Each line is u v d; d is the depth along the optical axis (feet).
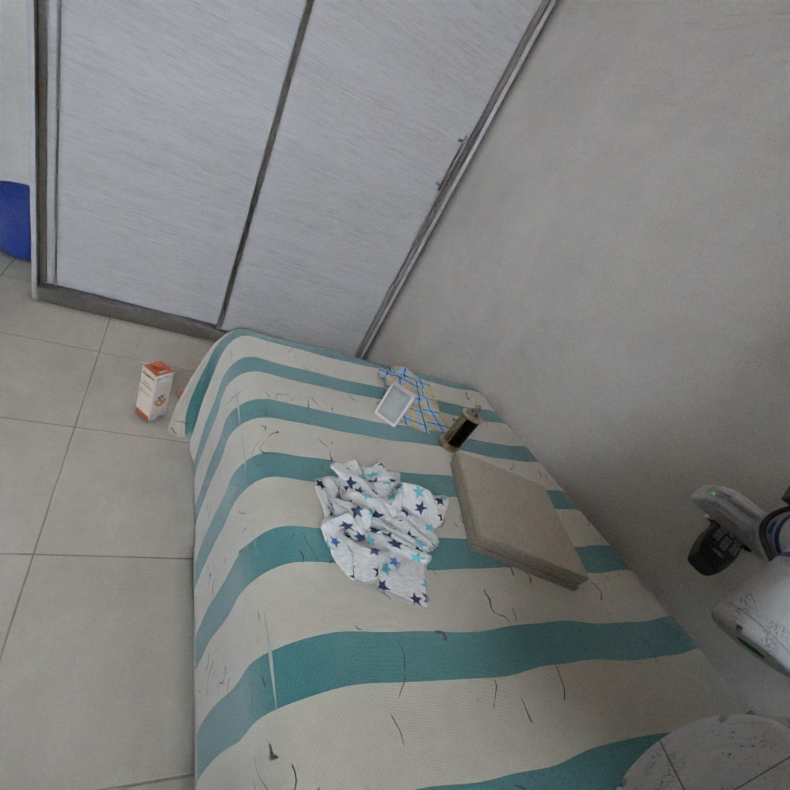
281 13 4.312
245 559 1.972
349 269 6.224
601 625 2.324
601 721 1.841
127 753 2.443
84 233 5.315
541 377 4.073
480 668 1.817
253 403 2.719
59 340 5.123
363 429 2.970
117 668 2.746
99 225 5.287
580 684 1.954
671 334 3.120
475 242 5.227
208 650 2.243
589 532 3.027
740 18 3.028
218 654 2.065
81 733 2.435
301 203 5.479
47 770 2.268
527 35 4.718
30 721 2.393
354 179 5.409
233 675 1.825
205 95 4.634
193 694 2.795
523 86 4.888
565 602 2.359
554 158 4.330
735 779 0.886
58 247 5.365
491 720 1.653
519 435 4.201
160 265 5.759
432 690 1.656
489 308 4.839
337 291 6.426
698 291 3.006
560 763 1.623
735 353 2.766
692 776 0.974
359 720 1.461
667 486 2.997
